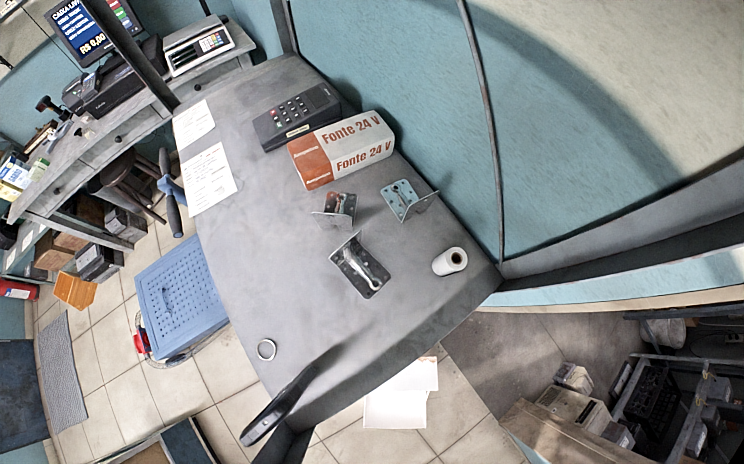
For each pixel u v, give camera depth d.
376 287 0.296
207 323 0.890
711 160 0.055
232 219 0.335
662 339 0.789
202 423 0.826
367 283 0.300
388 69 0.294
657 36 0.055
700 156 0.061
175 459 0.543
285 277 0.303
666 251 0.085
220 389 0.914
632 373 0.842
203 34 0.677
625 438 0.434
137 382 0.865
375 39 0.273
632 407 0.666
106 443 0.661
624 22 0.066
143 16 0.669
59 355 0.821
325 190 0.357
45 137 0.603
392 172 0.372
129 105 0.632
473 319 1.088
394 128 0.379
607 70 0.090
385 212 0.343
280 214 0.340
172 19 0.779
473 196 0.297
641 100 0.081
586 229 0.163
